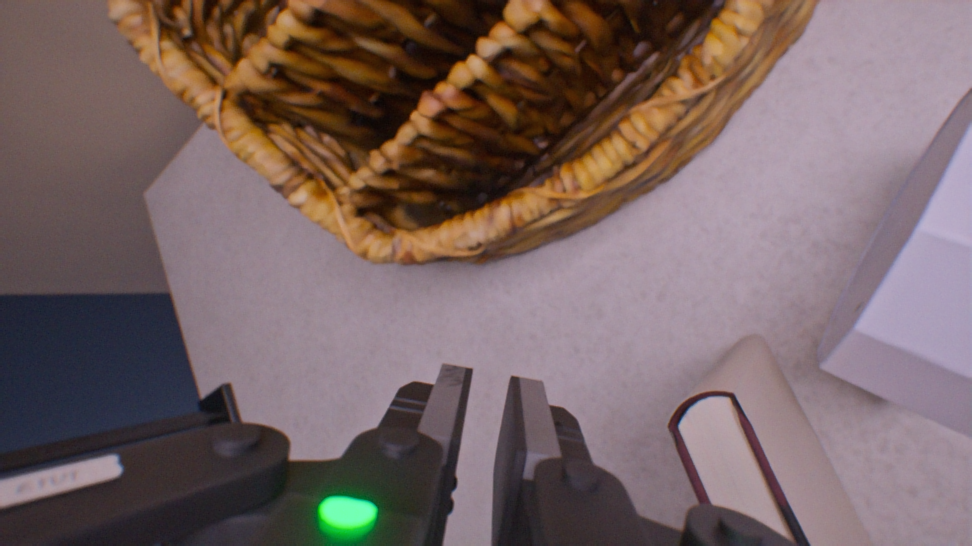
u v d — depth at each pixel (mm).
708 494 163
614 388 393
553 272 422
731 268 355
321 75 328
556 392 417
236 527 55
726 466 160
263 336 604
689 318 368
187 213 692
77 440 501
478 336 456
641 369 384
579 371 408
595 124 388
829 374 325
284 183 319
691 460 164
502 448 97
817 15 335
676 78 267
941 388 207
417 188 364
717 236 360
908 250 192
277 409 587
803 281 334
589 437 402
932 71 304
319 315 558
